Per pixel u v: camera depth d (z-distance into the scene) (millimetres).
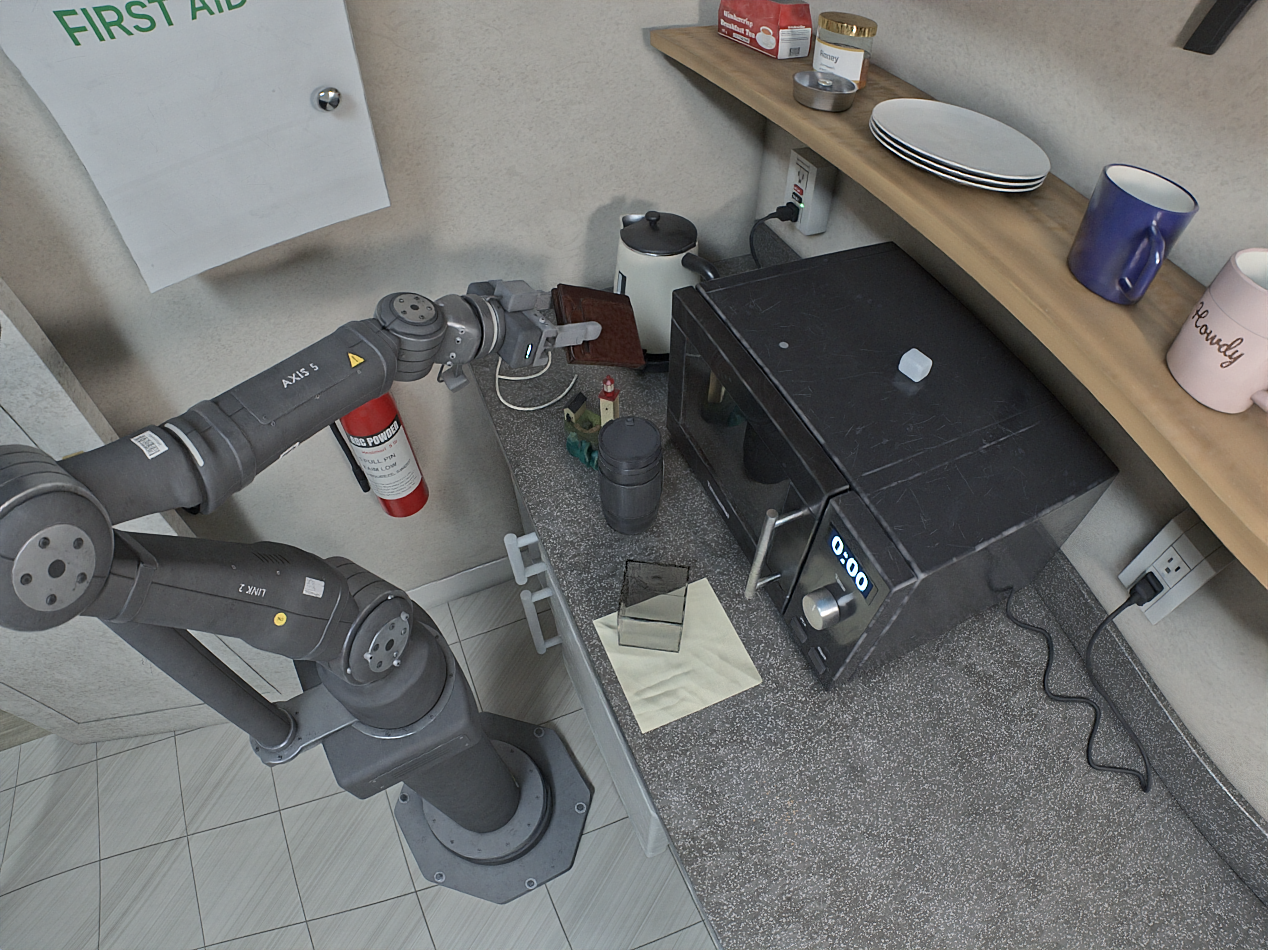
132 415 1044
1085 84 533
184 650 599
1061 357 458
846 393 711
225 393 489
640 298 1030
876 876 657
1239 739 583
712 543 923
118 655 1283
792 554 751
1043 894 620
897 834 684
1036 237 527
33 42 517
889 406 700
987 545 597
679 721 779
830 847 682
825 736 760
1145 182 440
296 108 684
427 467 1472
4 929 1316
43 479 322
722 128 1098
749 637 840
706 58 784
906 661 810
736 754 753
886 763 735
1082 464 648
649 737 769
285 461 1290
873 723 765
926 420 687
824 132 638
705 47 816
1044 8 537
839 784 724
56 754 1584
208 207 726
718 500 918
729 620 854
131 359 966
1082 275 478
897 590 576
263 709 750
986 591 744
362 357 573
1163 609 614
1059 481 635
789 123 677
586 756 1638
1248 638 551
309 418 527
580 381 1113
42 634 1150
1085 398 696
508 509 1698
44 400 752
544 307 804
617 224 1184
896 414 693
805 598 701
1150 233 403
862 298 811
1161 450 390
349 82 688
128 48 548
